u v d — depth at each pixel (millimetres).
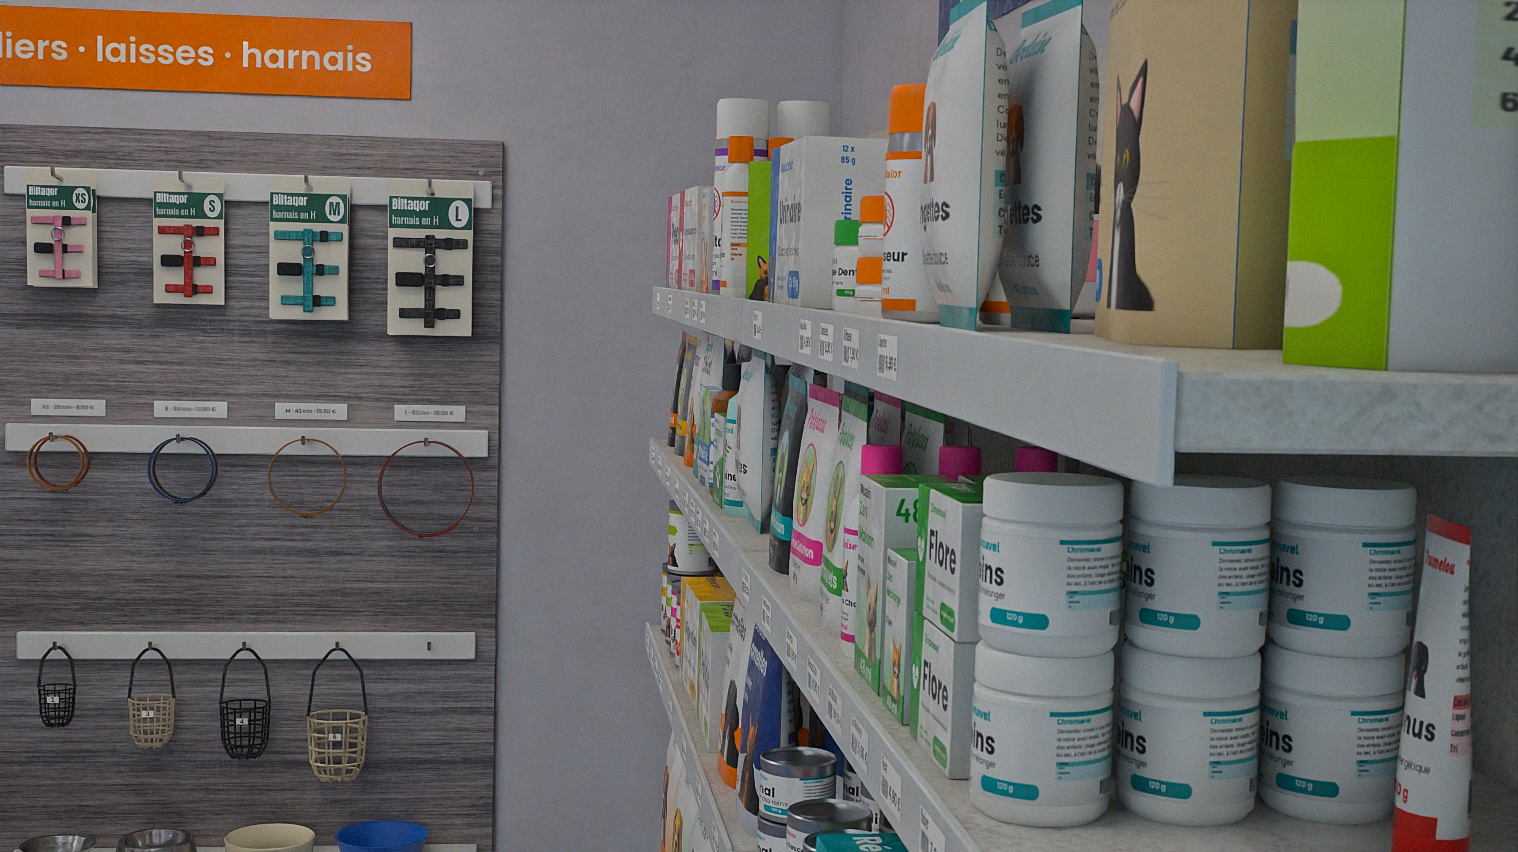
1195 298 873
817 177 1588
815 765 1757
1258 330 871
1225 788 942
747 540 1913
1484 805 997
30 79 3389
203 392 3458
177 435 3325
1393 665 953
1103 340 951
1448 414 645
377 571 3523
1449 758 850
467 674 3560
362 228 3469
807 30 3559
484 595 3552
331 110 3464
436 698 3556
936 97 1073
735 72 3549
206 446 3413
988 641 946
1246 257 864
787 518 1696
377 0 3458
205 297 3422
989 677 943
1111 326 936
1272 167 868
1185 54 872
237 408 3468
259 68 3437
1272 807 977
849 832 1556
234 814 3527
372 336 3487
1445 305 678
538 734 3605
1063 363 745
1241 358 762
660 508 3599
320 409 3483
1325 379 639
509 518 3565
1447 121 673
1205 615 932
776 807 1763
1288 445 639
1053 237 1055
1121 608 1151
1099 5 1986
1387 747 954
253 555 3493
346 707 3537
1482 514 1074
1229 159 862
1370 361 683
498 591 3573
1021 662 930
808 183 1588
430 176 3477
